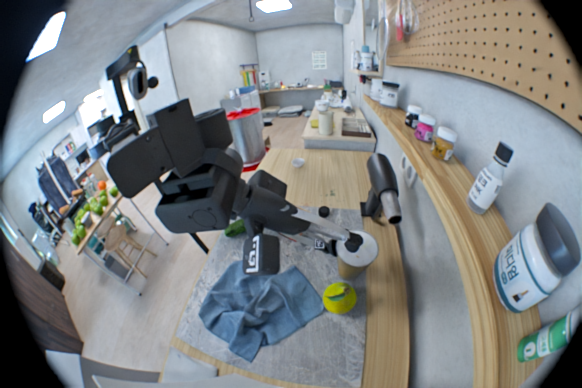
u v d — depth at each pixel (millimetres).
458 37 129
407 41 319
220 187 135
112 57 915
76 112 1353
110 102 1582
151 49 1071
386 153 714
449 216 144
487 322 52
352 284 378
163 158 102
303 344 277
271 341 278
